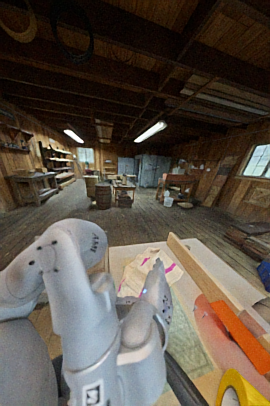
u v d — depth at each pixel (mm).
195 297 384
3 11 1147
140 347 108
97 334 96
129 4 1026
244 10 847
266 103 1934
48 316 933
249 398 157
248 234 1735
